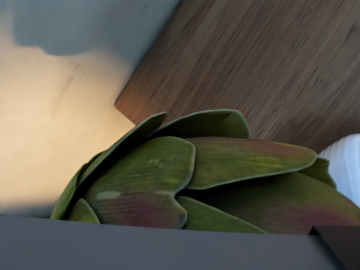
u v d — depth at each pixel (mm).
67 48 334
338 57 332
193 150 122
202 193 119
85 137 426
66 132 399
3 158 354
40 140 377
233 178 113
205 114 152
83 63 359
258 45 362
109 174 126
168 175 115
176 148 124
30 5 282
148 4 372
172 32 398
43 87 341
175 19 397
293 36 349
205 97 381
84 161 451
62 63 340
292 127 347
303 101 344
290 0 350
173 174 115
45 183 422
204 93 382
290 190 120
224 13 376
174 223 105
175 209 107
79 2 313
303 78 344
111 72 394
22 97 330
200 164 119
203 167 118
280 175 127
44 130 373
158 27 404
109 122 441
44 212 452
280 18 354
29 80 324
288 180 125
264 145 128
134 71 419
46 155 397
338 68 332
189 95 388
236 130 170
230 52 373
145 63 410
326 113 335
